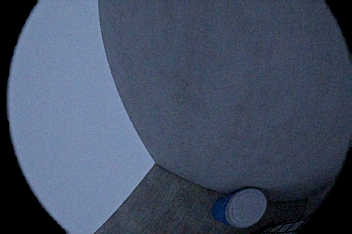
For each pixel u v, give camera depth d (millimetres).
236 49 290
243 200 623
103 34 554
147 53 471
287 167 388
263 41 229
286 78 239
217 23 271
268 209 698
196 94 468
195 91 462
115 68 687
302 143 277
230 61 321
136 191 1281
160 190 1332
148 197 1217
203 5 252
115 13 408
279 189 546
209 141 606
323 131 171
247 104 369
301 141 278
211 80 396
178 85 489
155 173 1582
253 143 448
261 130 389
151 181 1457
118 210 919
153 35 401
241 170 629
